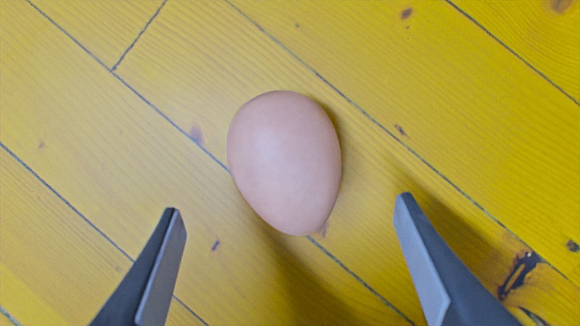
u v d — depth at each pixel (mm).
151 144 161
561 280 151
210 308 160
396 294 155
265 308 159
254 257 159
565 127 150
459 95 153
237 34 159
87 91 163
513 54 151
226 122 159
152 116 161
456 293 78
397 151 155
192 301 161
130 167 162
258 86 158
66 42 164
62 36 164
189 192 161
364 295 156
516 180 152
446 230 154
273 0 157
